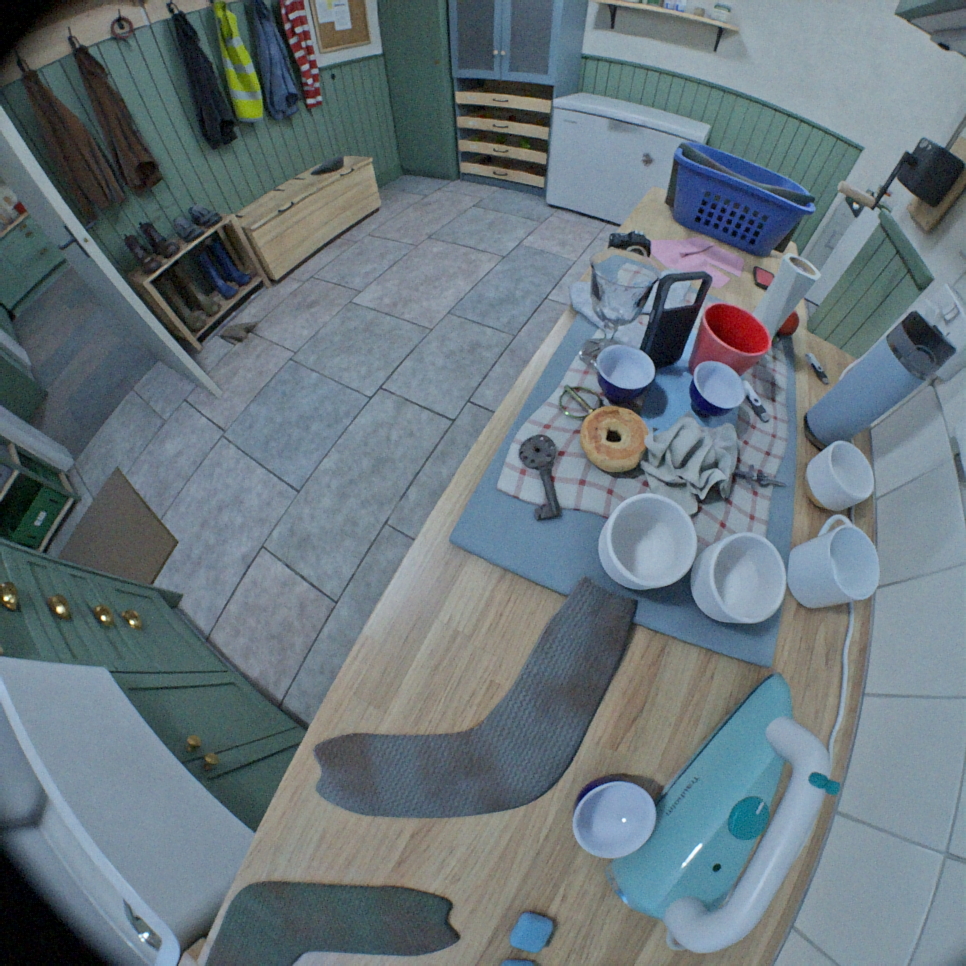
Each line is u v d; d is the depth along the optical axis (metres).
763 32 1.288
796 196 0.876
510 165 2.753
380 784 0.255
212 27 0.810
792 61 1.358
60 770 0.170
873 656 0.337
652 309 0.419
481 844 0.242
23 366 1.267
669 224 1.093
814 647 0.353
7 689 0.177
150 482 1.230
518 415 0.460
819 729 0.305
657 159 1.918
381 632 0.336
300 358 1.640
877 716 0.283
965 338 0.311
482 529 0.384
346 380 1.590
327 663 1.026
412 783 0.260
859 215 1.635
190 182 1.272
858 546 0.356
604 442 0.417
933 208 0.418
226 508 1.235
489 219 2.393
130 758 0.290
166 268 1.349
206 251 1.595
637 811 0.245
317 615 1.099
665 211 1.147
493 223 2.364
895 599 0.346
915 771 0.198
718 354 0.438
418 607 0.353
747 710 0.300
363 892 0.195
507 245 2.219
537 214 2.477
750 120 1.808
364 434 1.461
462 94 2.037
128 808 0.214
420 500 1.347
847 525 0.347
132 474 1.232
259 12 0.906
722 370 0.452
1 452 0.711
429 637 0.339
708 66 1.626
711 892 0.175
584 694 0.318
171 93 0.879
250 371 1.582
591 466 0.431
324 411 1.499
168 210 1.242
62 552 0.969
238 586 1.100
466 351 1.723
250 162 1.540
